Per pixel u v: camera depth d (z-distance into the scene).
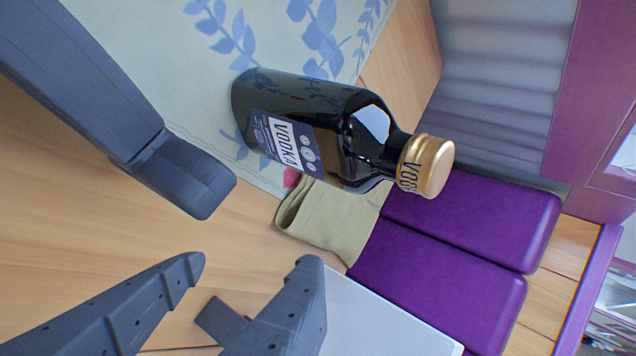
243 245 0.287
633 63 0.356
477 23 0.424
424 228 0.853
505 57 0.449
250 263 0.302
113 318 0.085
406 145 0.169
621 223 0.742
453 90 0.588
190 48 0.196
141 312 0.095
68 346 0.075
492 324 0.689
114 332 0.085
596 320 2.608
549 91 0.470
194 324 0.272
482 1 0.393
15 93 0.144
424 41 0.427
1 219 0.155
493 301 0.704
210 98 0.217
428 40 0.435
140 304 0.094
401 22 0.370
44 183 0.163
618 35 0.335
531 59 0.431
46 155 0.160
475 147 0.774
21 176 0.155
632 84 0.382
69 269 0.185
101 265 0.198
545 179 0.753
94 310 0.086
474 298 0.725
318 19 0.269
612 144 0.500
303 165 0.213
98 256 0.195
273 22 0.236
